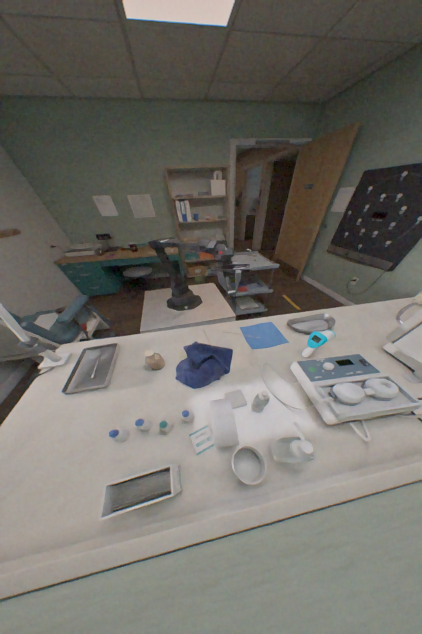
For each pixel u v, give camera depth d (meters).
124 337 0.709
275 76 1.455
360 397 0.387
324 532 0.190
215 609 0.122
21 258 1.702
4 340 0.944
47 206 2.182
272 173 3.329
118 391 0.510
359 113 1.619
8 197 1.704
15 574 0.217
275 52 1.207
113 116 1.745
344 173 1.872
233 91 1.640
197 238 2.705
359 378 0.445
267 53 1.212
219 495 0.326
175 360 0.599
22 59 1.173
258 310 1.942
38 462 0.377
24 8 0.867
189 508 0.313
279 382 0.515
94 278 2.375
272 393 0.484
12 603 0.194
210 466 0.361
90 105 1.671
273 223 4.029
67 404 0.483
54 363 0.595
